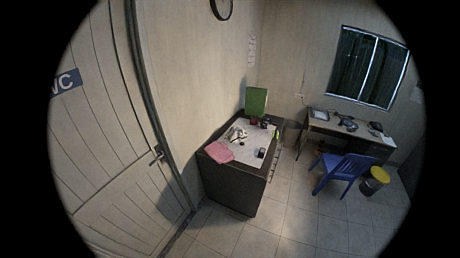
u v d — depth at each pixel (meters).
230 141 1.191
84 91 0.362
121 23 0.392
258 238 1.155
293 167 1.963
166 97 0.690
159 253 0.947
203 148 1.128
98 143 0.459
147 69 0.539
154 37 0.511
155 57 0.555
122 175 0.587
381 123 1.679
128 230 0.648
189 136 0.969
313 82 1.918
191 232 1.178
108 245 0.493
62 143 0.311
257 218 1.334
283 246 1.076
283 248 1.059
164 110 0.701
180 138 0.882
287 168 1.948
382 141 1.325
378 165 1.464
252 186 0.975
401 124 1.494
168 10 0.512
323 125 1.615
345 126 1.615
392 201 1.269
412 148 1.507
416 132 1.374
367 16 1.099
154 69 0.572
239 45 1.302
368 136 1.419
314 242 1.073
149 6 0.422
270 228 1.238
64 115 0.307
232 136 1.202
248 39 1.464
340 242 1.021
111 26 0.368
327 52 1.612
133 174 0.652
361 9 1.090
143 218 0.766
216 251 1.043
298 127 2.279
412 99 1.241
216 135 1.294
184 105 0.839
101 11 0.301
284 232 1.194
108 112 0.479
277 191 1.621
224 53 1.094
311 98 2.057
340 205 1.389
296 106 2.239
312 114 1.793
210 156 1.040
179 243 1.071
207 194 1.440
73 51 0.275
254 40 1.643
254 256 1.010
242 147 1.152
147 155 0.724
